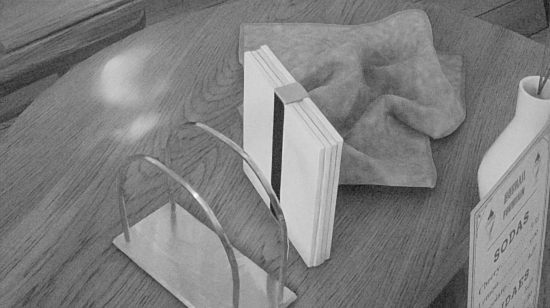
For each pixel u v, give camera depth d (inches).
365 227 25.82
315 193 22.55
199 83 30.57
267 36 32.56
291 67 31.17
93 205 26.14
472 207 26.53
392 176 26.49
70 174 27.08
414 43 30.73
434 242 25.44
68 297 23.55
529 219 20.51
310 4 34.45
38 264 24.36
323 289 24.07
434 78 29.34
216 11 33.90
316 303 23.71
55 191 26.51
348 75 28.71
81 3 33.47
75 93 30.00
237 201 26.46
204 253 24.65
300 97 22.81
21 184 26.68
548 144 19.99
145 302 23.54
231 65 31.38
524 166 19.08
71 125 28.77
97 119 29.03
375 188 27.03
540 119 23.73
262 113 24.38
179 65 31.30
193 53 31.85
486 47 32.74
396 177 26.49
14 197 26.26
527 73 31.63
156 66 31.23
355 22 33.63
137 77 30.74
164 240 24.96
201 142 28.34
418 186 26.80
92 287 23.85
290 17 33.73
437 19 34.00
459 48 32.62
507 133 24.71
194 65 31.32
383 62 30.78
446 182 27.30
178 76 30.83
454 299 23.90
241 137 28.57
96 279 24.06
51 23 31.78
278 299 23.53
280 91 22.97
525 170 19.21
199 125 22.32
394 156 27.91
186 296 23.50
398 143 28.37
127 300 23.57
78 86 30.29
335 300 23.80
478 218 17.76
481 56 32.30
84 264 24.44
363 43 30.55
